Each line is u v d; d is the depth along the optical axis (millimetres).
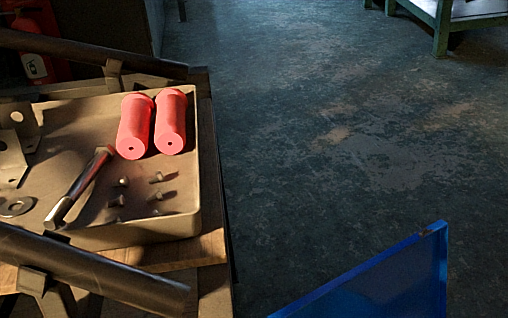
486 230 1357
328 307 806
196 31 3001
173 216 514
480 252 1290
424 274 919
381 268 847
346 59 2451
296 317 773
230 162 1744
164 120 684
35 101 912
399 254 861
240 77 2365
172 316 427
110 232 516
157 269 515
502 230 1352
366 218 1437
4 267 526
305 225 1432
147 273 434
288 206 1512
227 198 1569
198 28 3047
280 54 2576
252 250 1362
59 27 2162
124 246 531
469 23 2310
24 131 748
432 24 2380
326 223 1432
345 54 2507
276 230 1423
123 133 661
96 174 659
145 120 706
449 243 1326
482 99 1993
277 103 2104
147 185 628
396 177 1594
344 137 1827
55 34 2152
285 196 1555
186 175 641
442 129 1822
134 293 421
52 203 611
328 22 2952
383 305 882
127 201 603
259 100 2141
